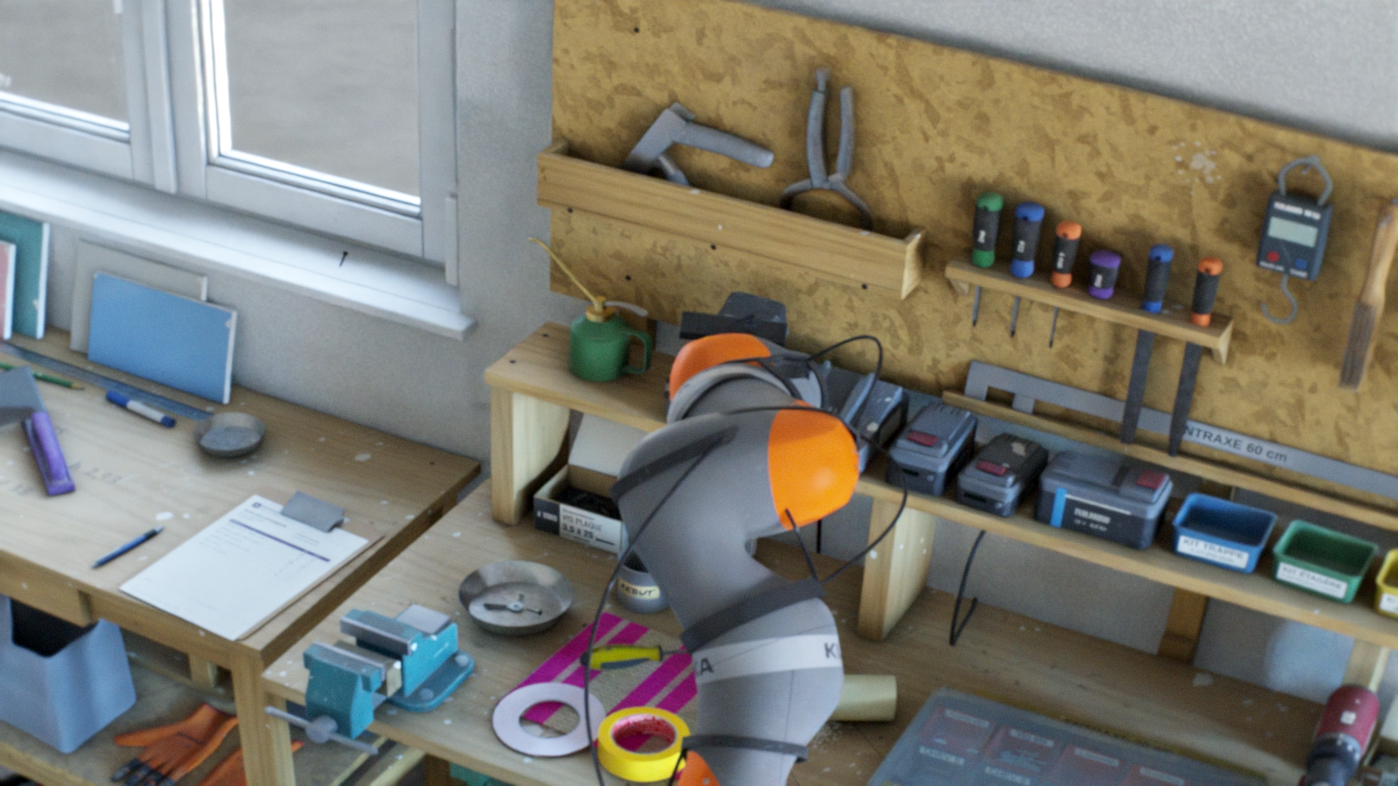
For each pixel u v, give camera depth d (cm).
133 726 361.9
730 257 296.4
